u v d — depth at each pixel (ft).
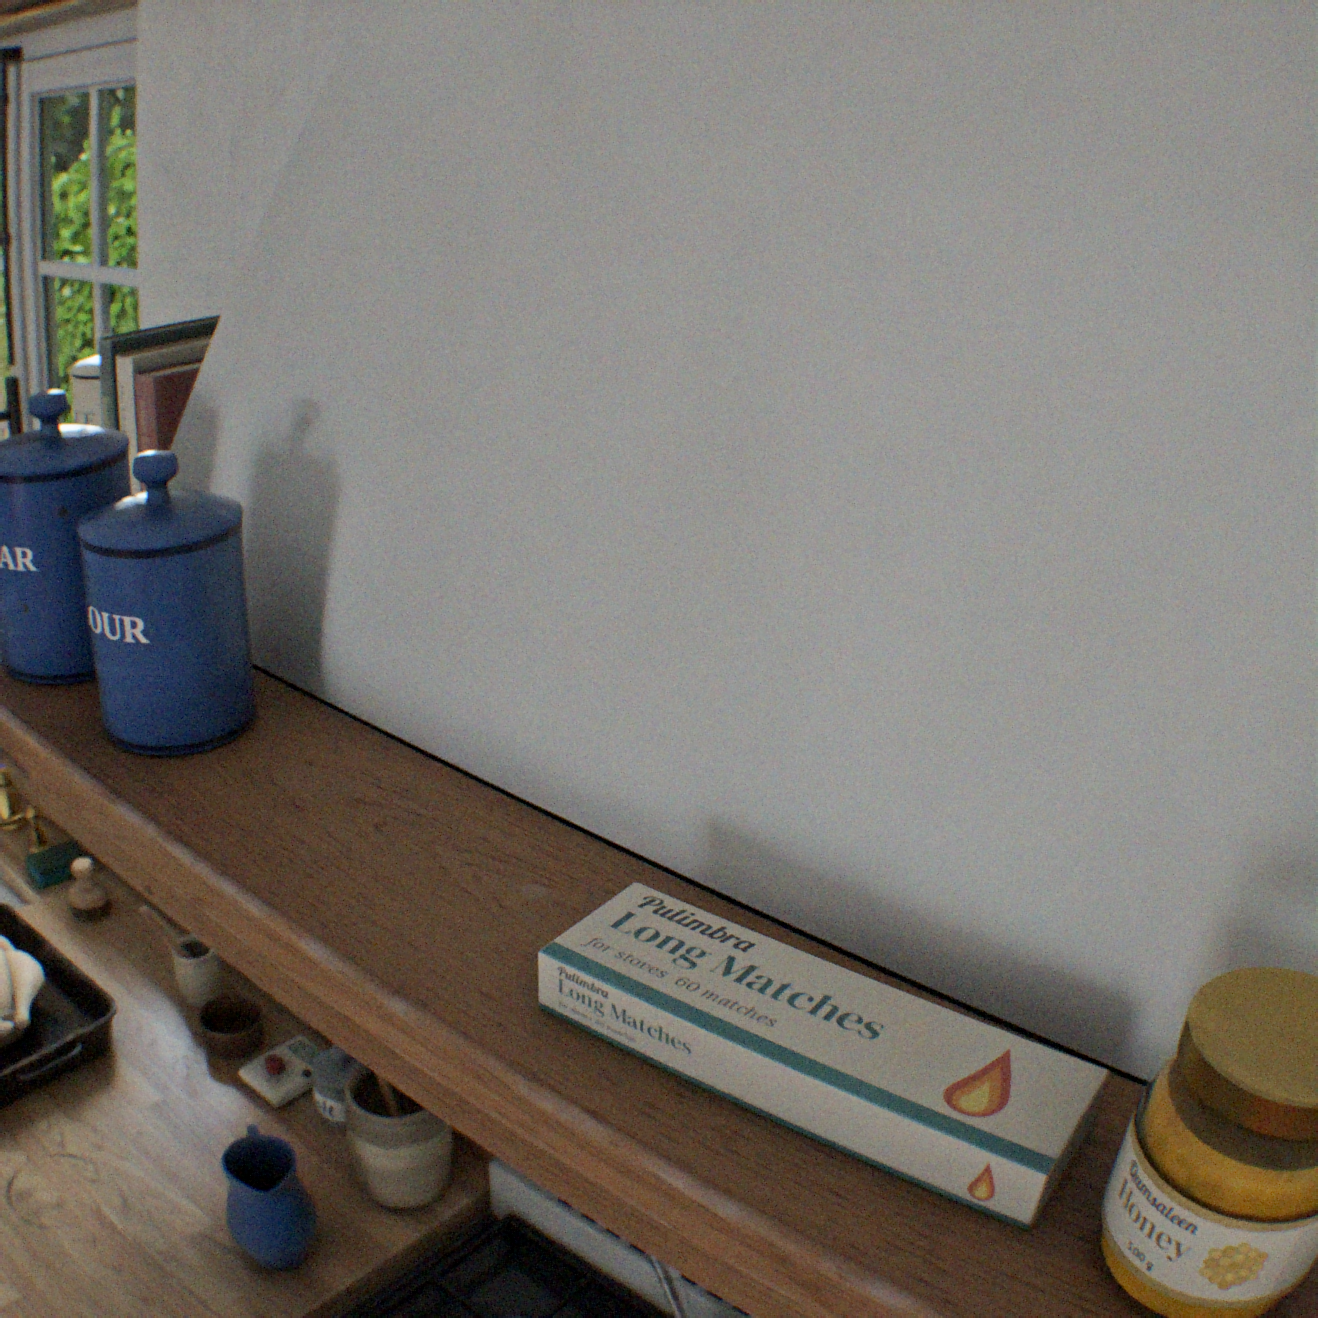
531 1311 4.456
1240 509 1.415
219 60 4.318
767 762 1.842
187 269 4.782
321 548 2.395
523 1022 1.619
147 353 3.605
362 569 2.327
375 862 1.935
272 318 2.449
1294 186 1.327
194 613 2.109
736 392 1.825
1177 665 1.478
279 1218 4.243
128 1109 5.062
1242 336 1.391
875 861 1.749
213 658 2.163
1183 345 1.437
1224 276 1.396
